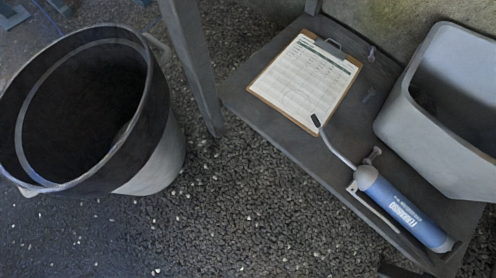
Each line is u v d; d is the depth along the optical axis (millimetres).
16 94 418
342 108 574
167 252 669
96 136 706
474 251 614
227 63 901
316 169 522
